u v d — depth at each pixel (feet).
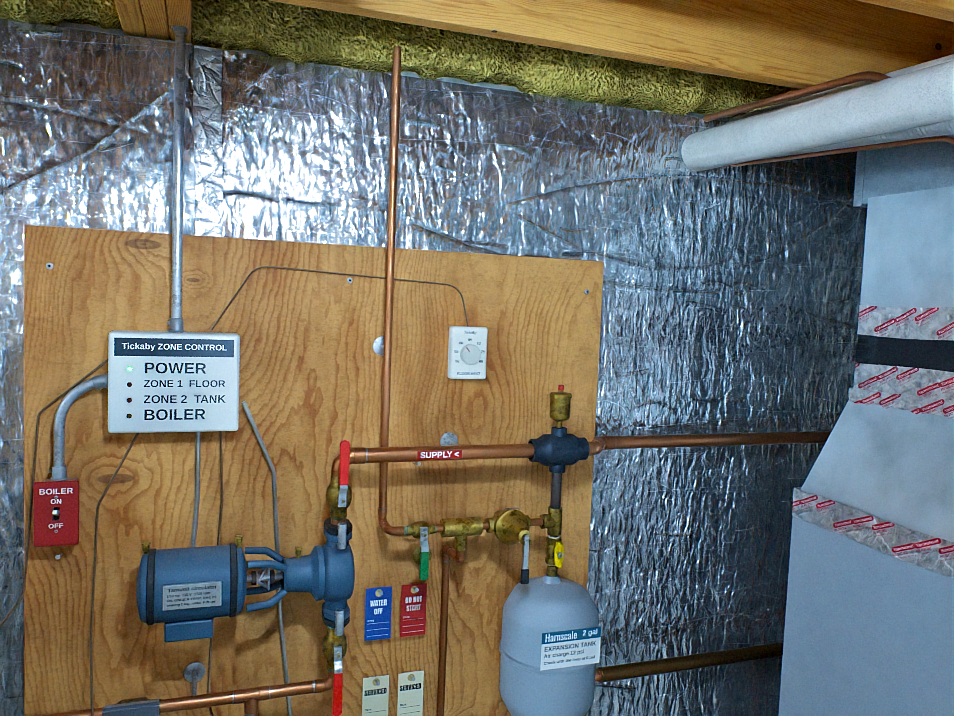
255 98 4.814
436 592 5.414
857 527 4.974
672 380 6.018
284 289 4.898
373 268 5.081
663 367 5.980
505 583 5.591
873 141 4.929
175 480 4.767
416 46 5.068
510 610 5.167
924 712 4.508
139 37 4.666
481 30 4.497
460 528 4.957
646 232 5.834
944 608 4.397
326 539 5.118
